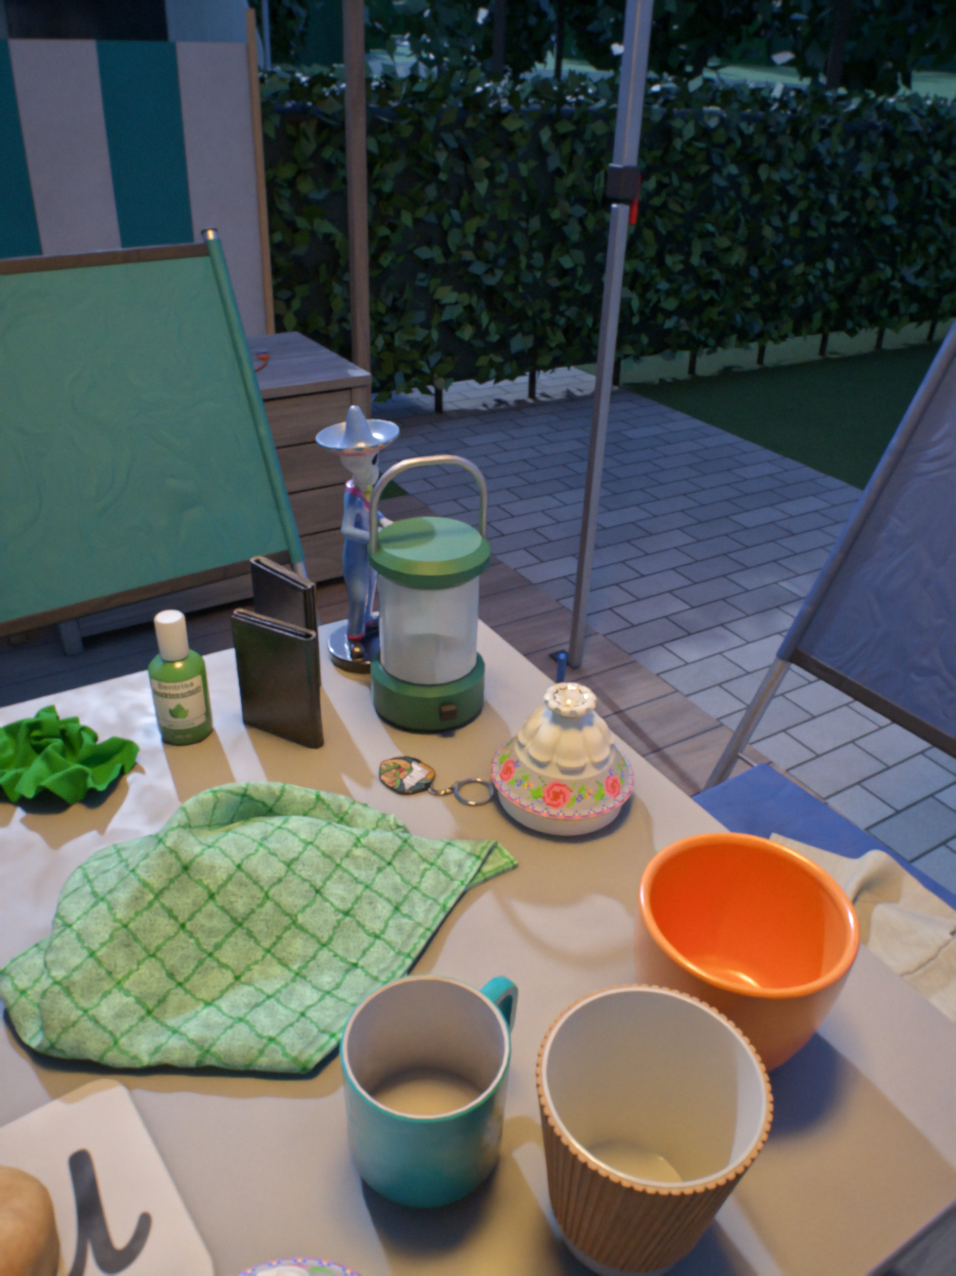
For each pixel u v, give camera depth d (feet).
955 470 3.555
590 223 11.308
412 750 2.581
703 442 11.742
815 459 11.365
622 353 12.524
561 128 10.618
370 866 2.080
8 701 6.617
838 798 5.997
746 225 12.497
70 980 1.747
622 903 2.127
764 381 14.237
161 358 4.245
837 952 1.692
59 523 4.018
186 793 2.399
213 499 4.368
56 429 4.012
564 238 11.455
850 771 6.236
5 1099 1.666
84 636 7.133
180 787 2.418
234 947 1.896
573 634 7.040
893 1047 1.818
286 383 7.047
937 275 15.173
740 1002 1.544
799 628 3.903
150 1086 1.703
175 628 2.420
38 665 7.020
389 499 9.887
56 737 2.482
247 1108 1.675
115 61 7.460
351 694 2.799
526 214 11.040
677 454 11.335
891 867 3.348
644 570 8.665
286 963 1.905
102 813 2.324
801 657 3.893
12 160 7.437
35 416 3.968
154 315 4.229
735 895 1.903
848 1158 1.622
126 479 4.164
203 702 2.539
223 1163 1.586
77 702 2.720
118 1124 1.624
